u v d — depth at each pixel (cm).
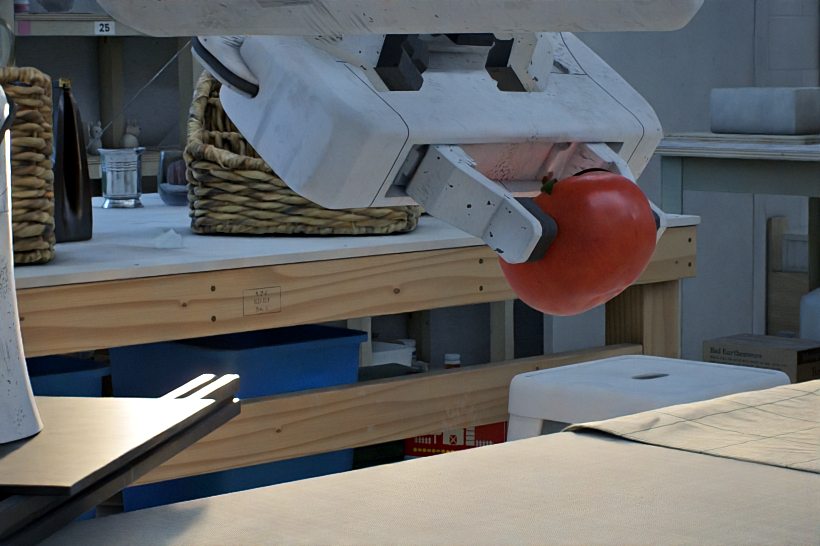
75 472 120.3
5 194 131.2
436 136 73.6
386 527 121.9
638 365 315.3
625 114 83.8
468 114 75.7
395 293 306.4
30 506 116.9
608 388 291.9
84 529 122.2
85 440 130.3
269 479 310.7
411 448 342.4
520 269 75.0
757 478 134.9
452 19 63.5
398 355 612.7
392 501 129.0
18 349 132.3
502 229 73.5
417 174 74.4
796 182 462.1
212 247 301.7
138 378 319.0
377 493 131.4
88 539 119.6
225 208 318.4
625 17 61.0
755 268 706.5
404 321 668.0
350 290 300.5
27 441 130.2
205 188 319.9
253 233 319.2
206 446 290.1
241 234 323.2
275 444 298.3
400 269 306.7
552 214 74.4
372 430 310.6
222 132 330.3
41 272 268.8
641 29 61.5
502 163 79.4
